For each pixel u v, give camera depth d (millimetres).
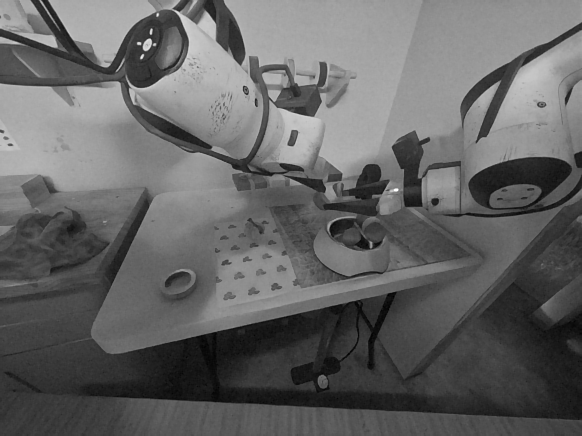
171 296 425
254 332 1068
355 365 1027
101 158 705
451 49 626
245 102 216
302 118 268
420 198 396
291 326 1132
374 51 738
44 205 647
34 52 497
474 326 1227
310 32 662
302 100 319
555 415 909
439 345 813
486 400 940
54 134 639
